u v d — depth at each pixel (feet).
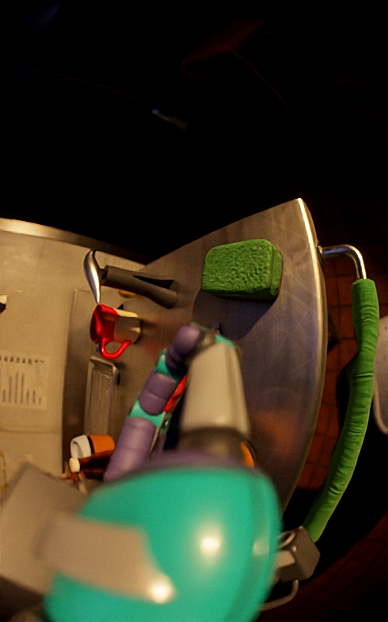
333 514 1.439
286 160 2.404
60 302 2.433
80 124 3.756
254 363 0.723
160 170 6.044
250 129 3.089
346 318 2.033
